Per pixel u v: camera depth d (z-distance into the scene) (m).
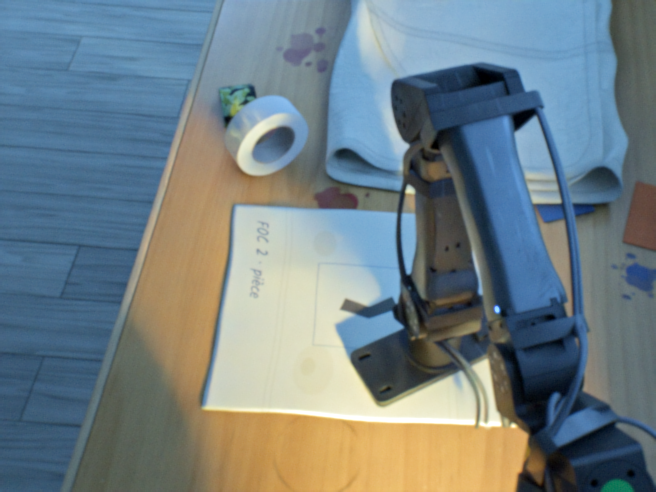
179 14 2.886
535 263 0.813
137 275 1.260
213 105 1.470
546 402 0.814
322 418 1.120
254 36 1.577
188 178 1.371
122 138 2.545
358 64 1.496
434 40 1.543
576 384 0.738
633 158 1.383
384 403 1.119
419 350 1.131
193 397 1.141
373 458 1.088
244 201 1.340
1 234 2.337
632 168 1.370
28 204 2.398
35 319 2.174
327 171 1.352
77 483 1.076
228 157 1.397
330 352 1.177
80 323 2.164
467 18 1.579
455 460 1.085
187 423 1.120
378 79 1.481
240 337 1.191
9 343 2.134
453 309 1.049
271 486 1.068
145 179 2.447
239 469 1.082
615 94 1.471
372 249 1.280
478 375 1.154
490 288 0.818
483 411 1.122
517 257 0.813
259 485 1.069
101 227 2.345
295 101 1.473
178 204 1.339
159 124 2.577
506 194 0.826
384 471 1.078
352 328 1.198
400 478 1.072
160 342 1.192
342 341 1.186
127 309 1.226
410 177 0.969
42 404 2.035
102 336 2.140
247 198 1.344
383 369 1.147
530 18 1.576
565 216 0.809
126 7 2.911
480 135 0.833
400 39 1.545
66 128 2.573
